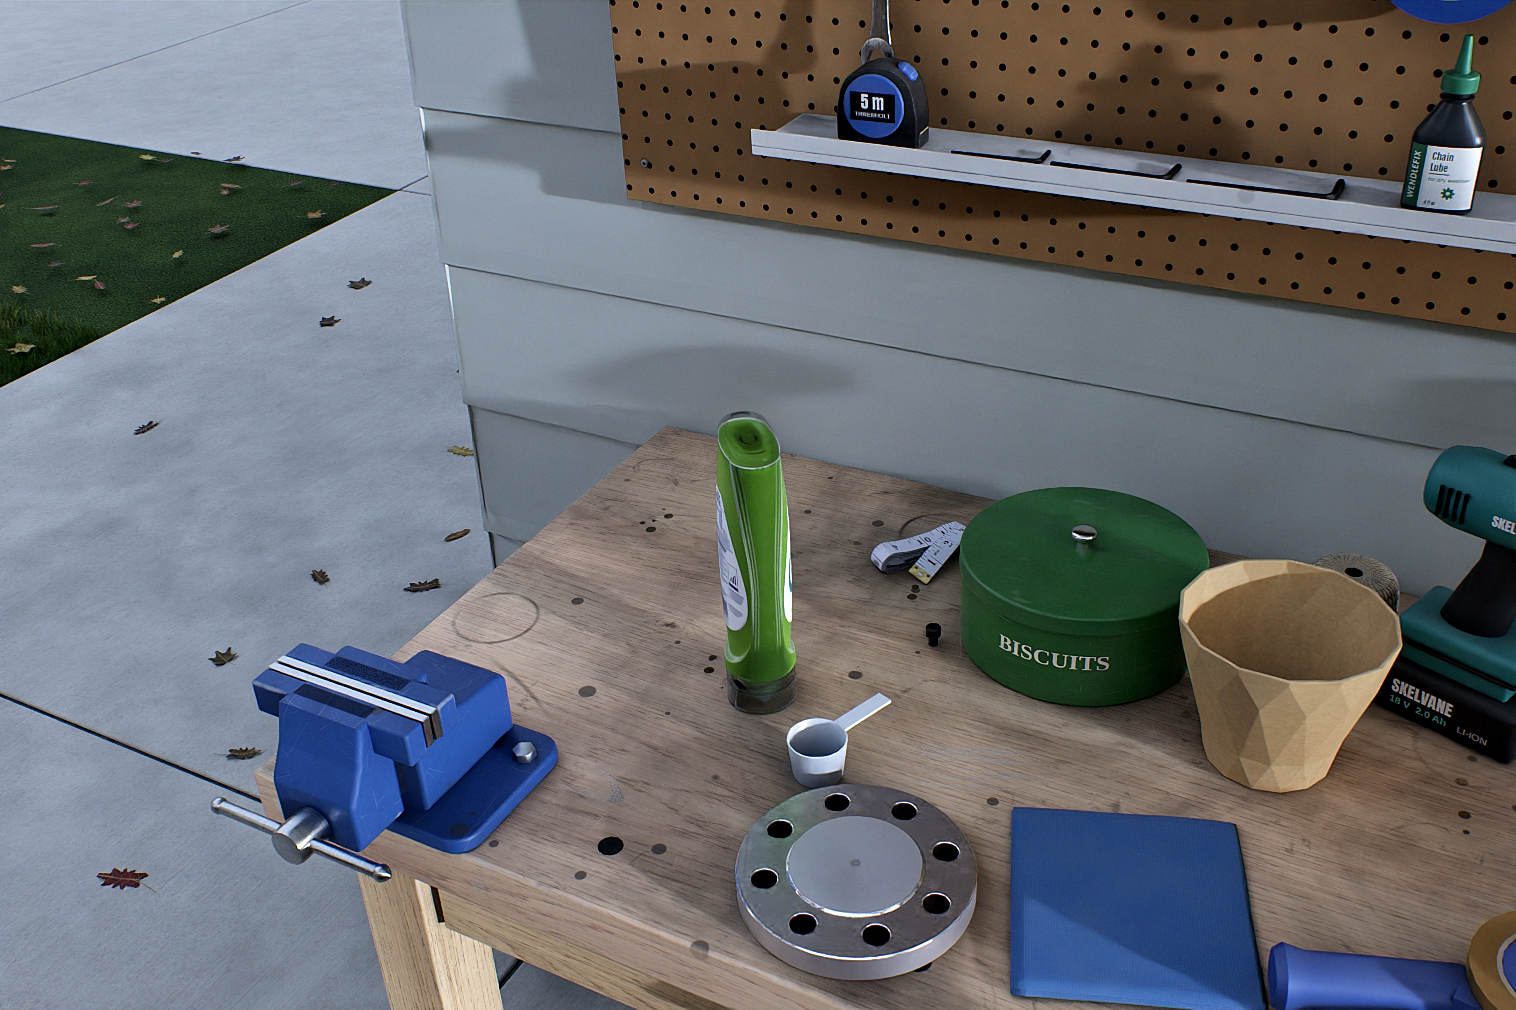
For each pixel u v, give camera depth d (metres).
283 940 2.218
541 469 1.778
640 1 1.378
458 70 1.550
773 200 1.411
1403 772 1.116
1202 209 1.117
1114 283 1.315
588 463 1.736
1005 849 1.067
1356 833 1.065
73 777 2.552
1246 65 1.148
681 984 1.031
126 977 2.171
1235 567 1.139
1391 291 1.176
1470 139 1.041
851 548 1.408
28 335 4.097
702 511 1.477
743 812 1.111
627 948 1.042
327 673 1.072
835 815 1.074
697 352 1.579
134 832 2.430
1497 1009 0.865
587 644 1.298
